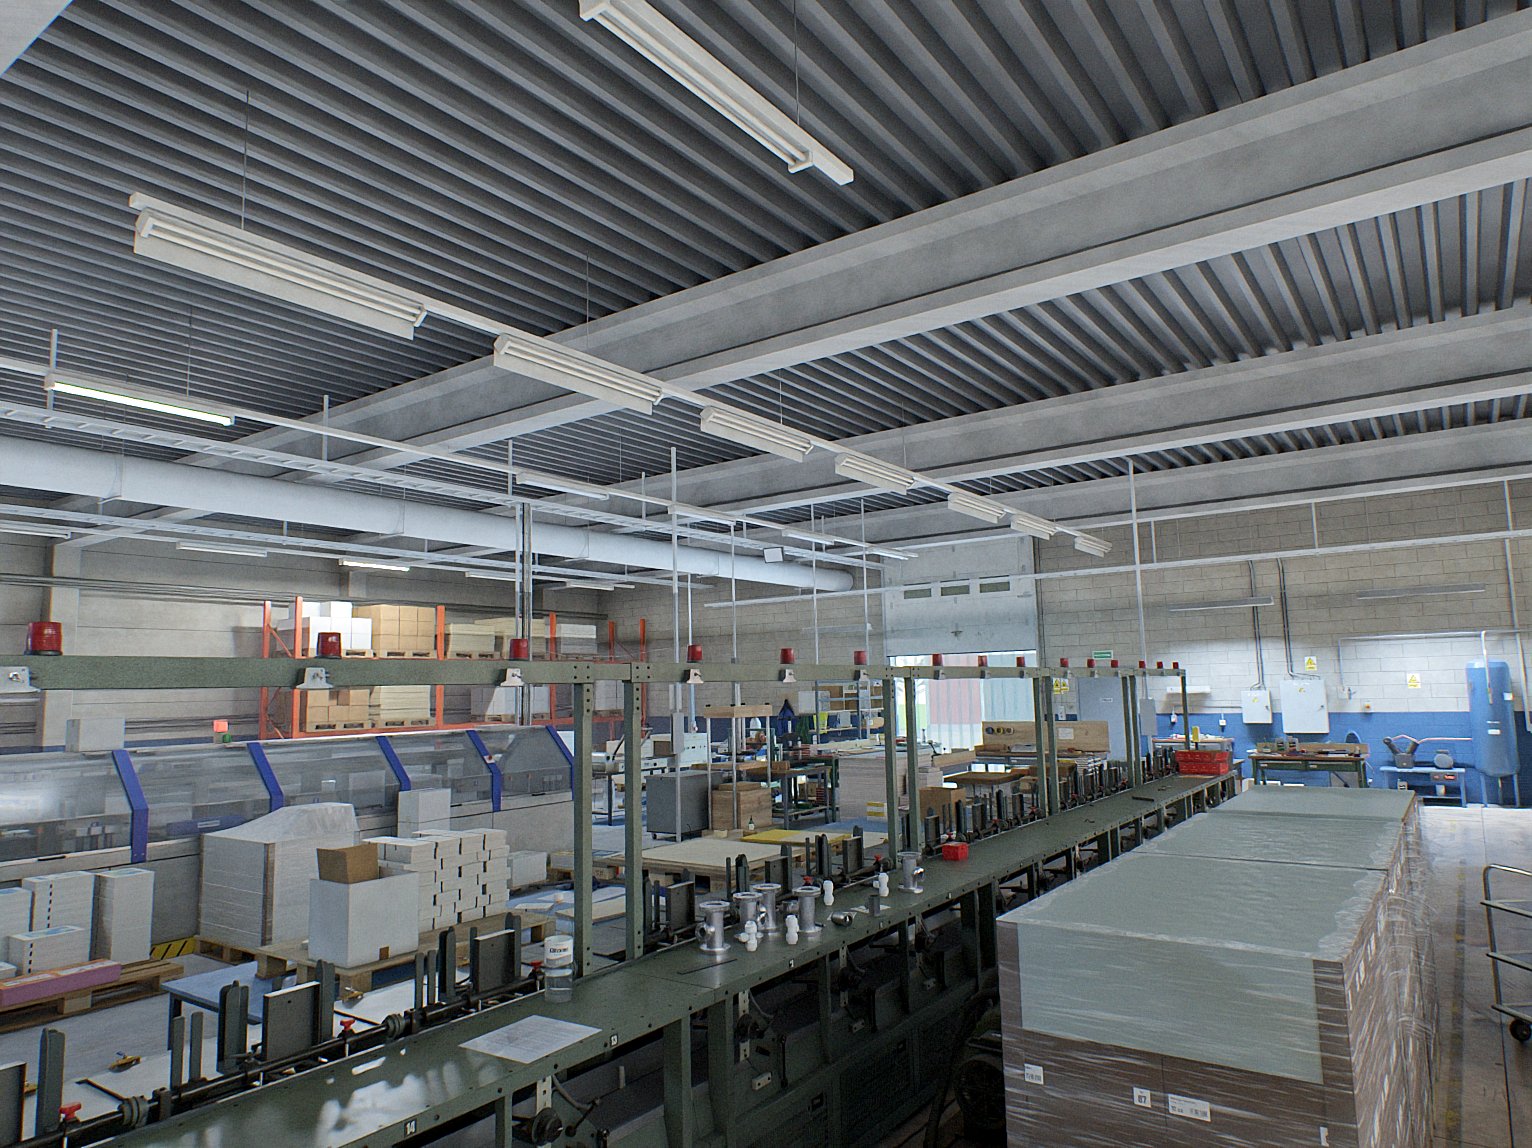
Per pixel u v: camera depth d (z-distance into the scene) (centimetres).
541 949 370.4
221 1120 225.5
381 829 869.5
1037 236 613.3
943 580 1885.9
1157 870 321.1
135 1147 212.8
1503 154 467.5
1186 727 1054.2
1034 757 1366.4
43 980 581.8
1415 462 1297.6
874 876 490.2
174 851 730.9
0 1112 206.6
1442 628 1426.5
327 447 1075.2
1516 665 1373.1
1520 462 1231.0
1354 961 231.7
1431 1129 387.0
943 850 539.9
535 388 880.5
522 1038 274.4
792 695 2075.0
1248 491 1413.1
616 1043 278.7
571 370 678.0
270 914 682.1
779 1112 343.5
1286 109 525.4
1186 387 1009.4
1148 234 562.3
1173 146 558.8
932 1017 441.2
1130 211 580.5
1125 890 291.7
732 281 741.4
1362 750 1196.9
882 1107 399.6
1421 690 1435.0
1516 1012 489.9
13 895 617.3
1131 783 865.6
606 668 350.0
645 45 345.5
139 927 660.5
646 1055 358.5
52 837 670.9
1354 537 1500.2
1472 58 481.7
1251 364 969.6
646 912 373.7
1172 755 1025.1
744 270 735.4
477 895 522.8
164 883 723.5
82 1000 596.1
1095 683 1710.4
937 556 1897.4
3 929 612.0
